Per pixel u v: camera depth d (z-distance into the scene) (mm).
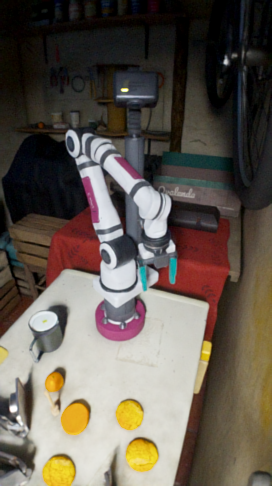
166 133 2102
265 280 639
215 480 606
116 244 674
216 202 1480
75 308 922
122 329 789
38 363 732
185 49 1639
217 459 665
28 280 2010
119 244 677
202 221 1311
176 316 901
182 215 1339
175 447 557
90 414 617
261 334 565
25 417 586
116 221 681
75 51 2052
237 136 759
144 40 1858
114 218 675
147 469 508
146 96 528
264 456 349
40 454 530
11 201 2074
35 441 554
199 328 858
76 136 603
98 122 2262
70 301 951
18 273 2125
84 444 557
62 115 2385
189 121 2084
